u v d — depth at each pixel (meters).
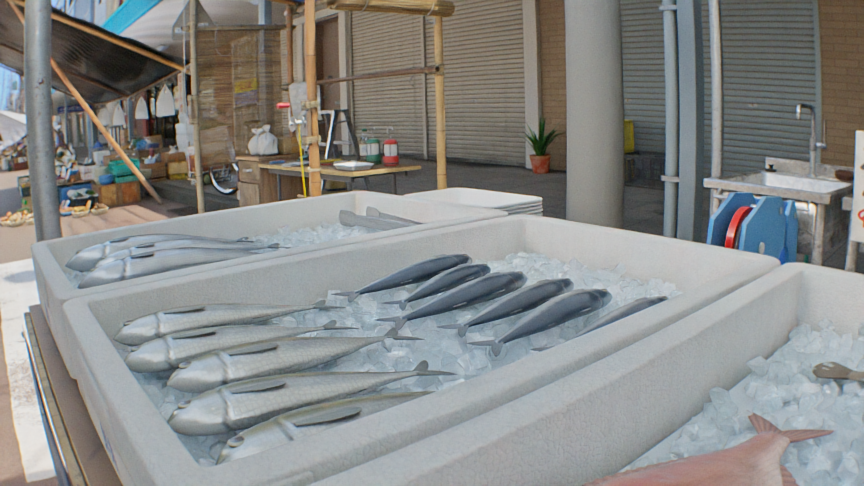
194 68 4.237
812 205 1.734
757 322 0.487
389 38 9.147
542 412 0.310
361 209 1.136
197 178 4.427
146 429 0.290
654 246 0.698
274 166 4.042
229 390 0.372
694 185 3.046
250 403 0.364
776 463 0.300
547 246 0.825
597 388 0.337
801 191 1.727
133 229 0.883
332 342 0.479
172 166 9.218
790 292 0.539
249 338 0.487
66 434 0.469
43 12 0.807
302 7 4.539
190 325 0.511
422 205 1.004
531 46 7.018
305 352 0.452
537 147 6.879
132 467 0.299
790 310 0.548
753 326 0.482
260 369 0.423
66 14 6.286
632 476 0.282
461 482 0.277
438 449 0.279
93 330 0.434
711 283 0.520
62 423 0.487
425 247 0.750
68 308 0.488
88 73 8.757
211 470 0.257
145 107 9.667
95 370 0.360
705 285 0.514
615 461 0.364
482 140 8.074
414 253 0.741
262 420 0.364
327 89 11.141
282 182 4.425
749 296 0.479
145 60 7.527
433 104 8.670
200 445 0.372
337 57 10.727
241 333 0.489
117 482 0.404
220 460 0.306
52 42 7.456
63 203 7.347
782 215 0.726
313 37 2.907
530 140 7.063
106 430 0.344
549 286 0.597
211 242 0.837
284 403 0.373
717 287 0.507
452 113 8.406
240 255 0.782
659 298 0.549
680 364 0.399
